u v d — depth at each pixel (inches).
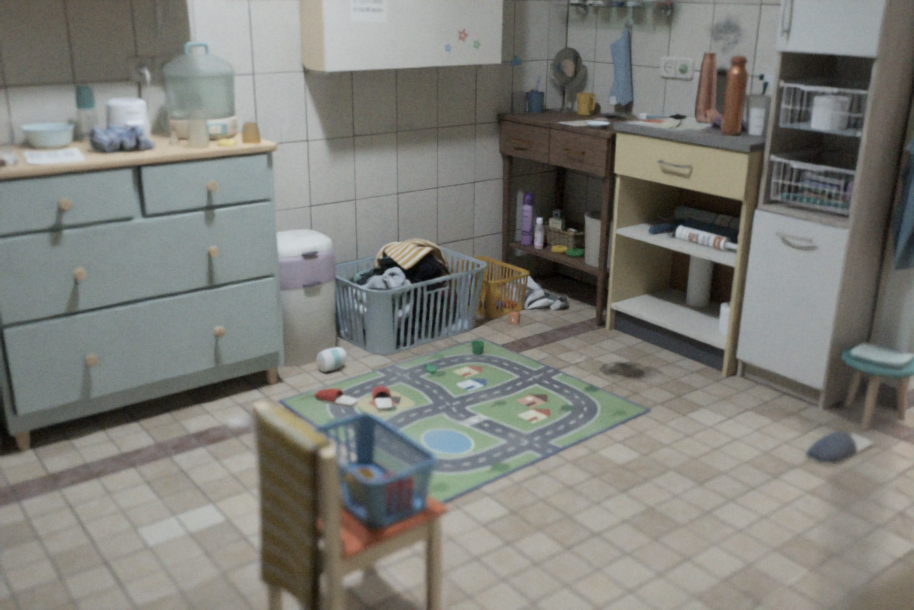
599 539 88.73
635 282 144.26
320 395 117.14
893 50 103.59
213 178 107.77
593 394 120.24
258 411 71.20
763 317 120.74
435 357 131.76
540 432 109.72
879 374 12.73
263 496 72.22
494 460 103.05
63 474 99.41
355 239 142.48
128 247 103.74
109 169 106.54
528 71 154.85
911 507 94.90
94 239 101.12
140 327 107.28
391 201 144.73
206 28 118.88
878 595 27.53
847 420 114.15
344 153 136.97
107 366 106.10
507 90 153.15
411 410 115.07
